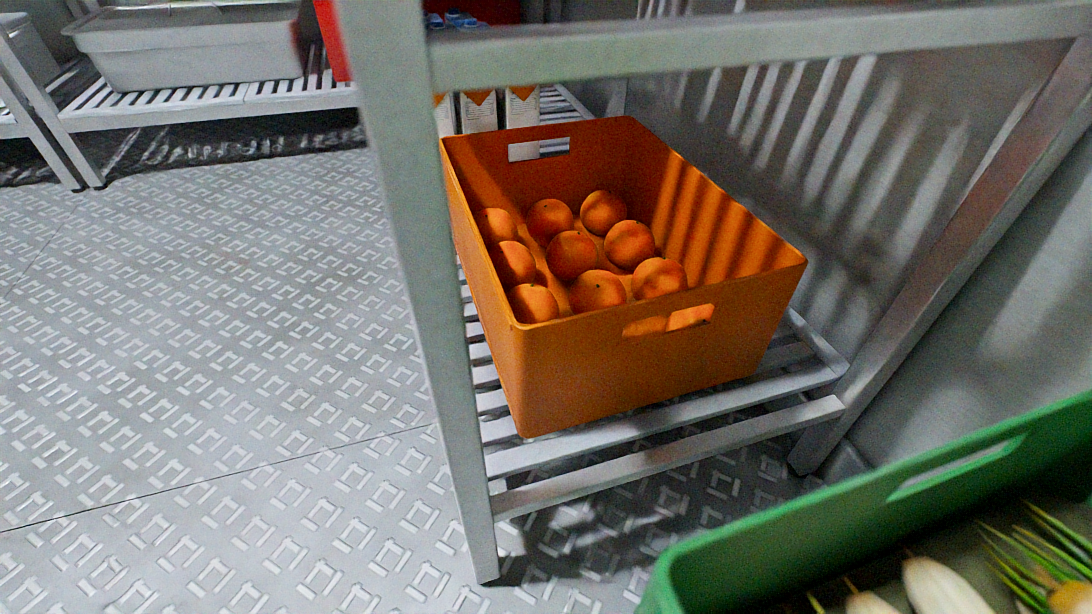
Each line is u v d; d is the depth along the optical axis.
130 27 1.184
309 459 0.696
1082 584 0.230
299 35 1.404
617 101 1.092
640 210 0.760
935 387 0.511
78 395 0.775
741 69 0.695
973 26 0.258
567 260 0.645
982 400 0.468
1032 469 0.358
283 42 1.279
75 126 1.163
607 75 0.213
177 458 0.694
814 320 0.655
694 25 0.214
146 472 0.677
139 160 1.401
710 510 0.648
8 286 0.973
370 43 0.174
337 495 0.656
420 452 0.707
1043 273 0.402
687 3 0.783
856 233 0.566
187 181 1.311
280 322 0.906
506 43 0.192
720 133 0.767
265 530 0.620
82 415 0.746
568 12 1.263
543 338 0.399
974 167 0.436
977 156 0.432
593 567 0.592
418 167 0.210
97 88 1.280
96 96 1.233
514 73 0.201
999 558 0.301
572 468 0.691
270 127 1.595
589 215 0.743
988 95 0.415
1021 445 0.280
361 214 1.197
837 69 0.548
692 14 0.777
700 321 0.541
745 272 0.548
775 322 0.503
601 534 0.622
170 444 0.711
